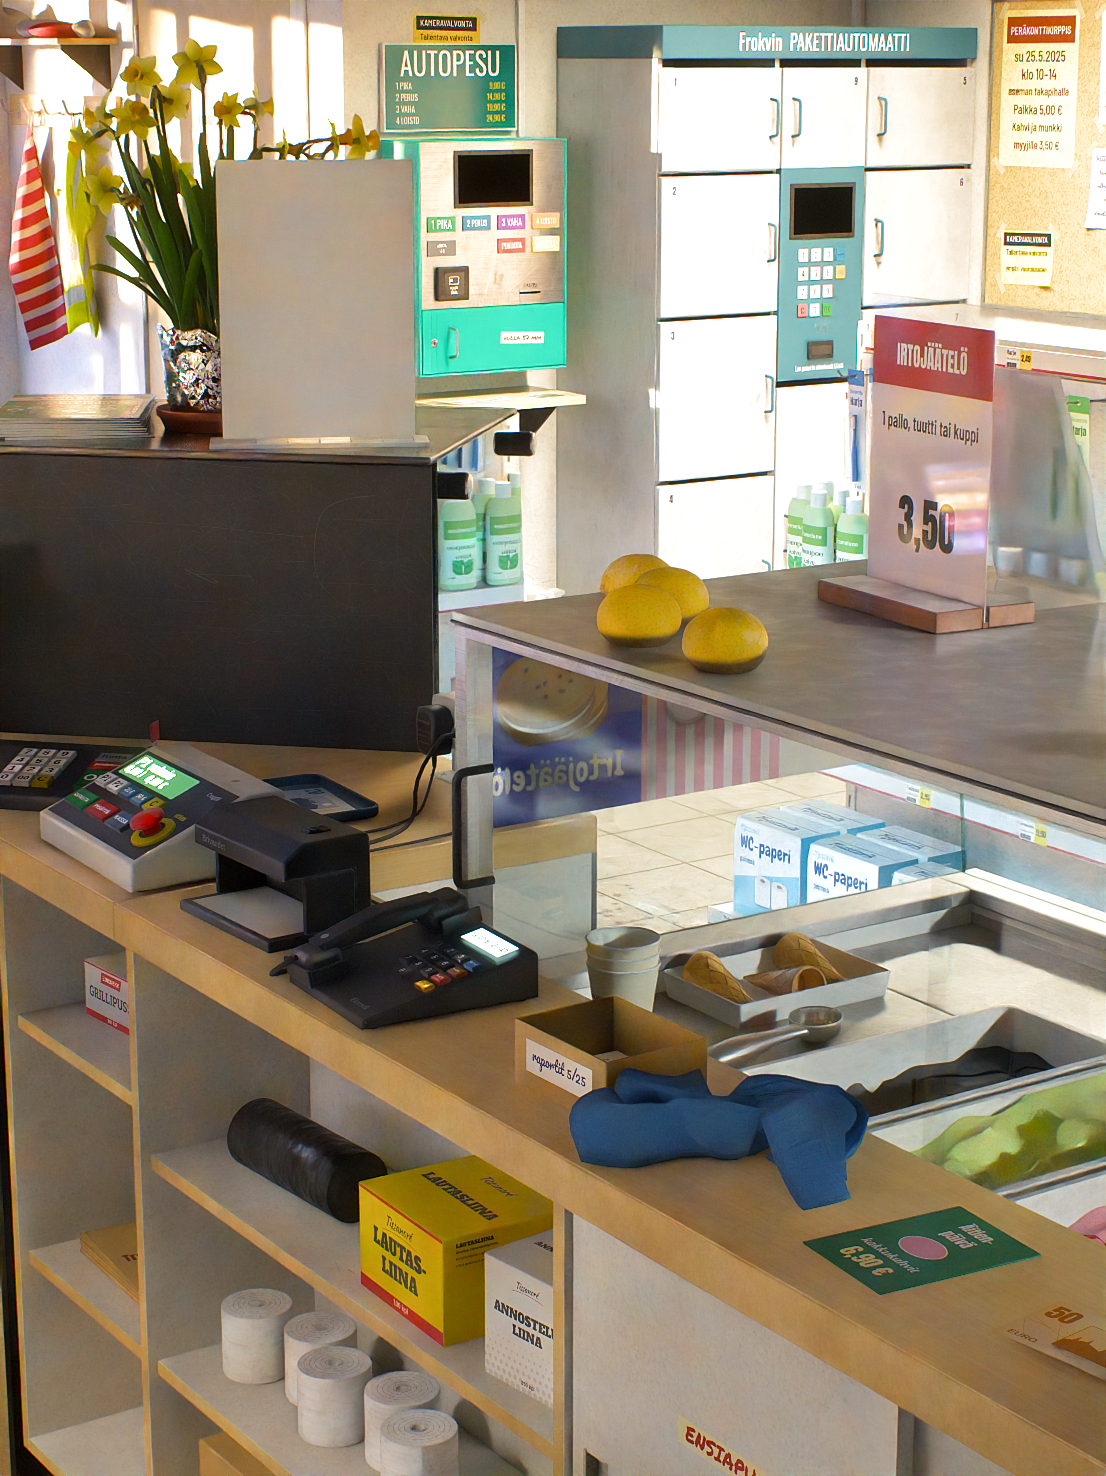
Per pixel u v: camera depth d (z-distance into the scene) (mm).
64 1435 3527
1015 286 7844
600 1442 2390
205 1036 3126
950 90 7831
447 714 3458
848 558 5291
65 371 9023
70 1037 3312
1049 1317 2027
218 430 3822
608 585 2857
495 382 7769
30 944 3385
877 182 7747
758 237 7555
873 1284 2078
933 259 7917
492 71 7541
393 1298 2726
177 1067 3114
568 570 7953
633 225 7473
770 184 7542
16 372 9333
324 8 7350
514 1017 2662
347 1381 2960
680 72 7309
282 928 2893
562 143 7510
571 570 7941
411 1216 2676
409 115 7425
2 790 3394
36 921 3384
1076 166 7584
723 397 7596
